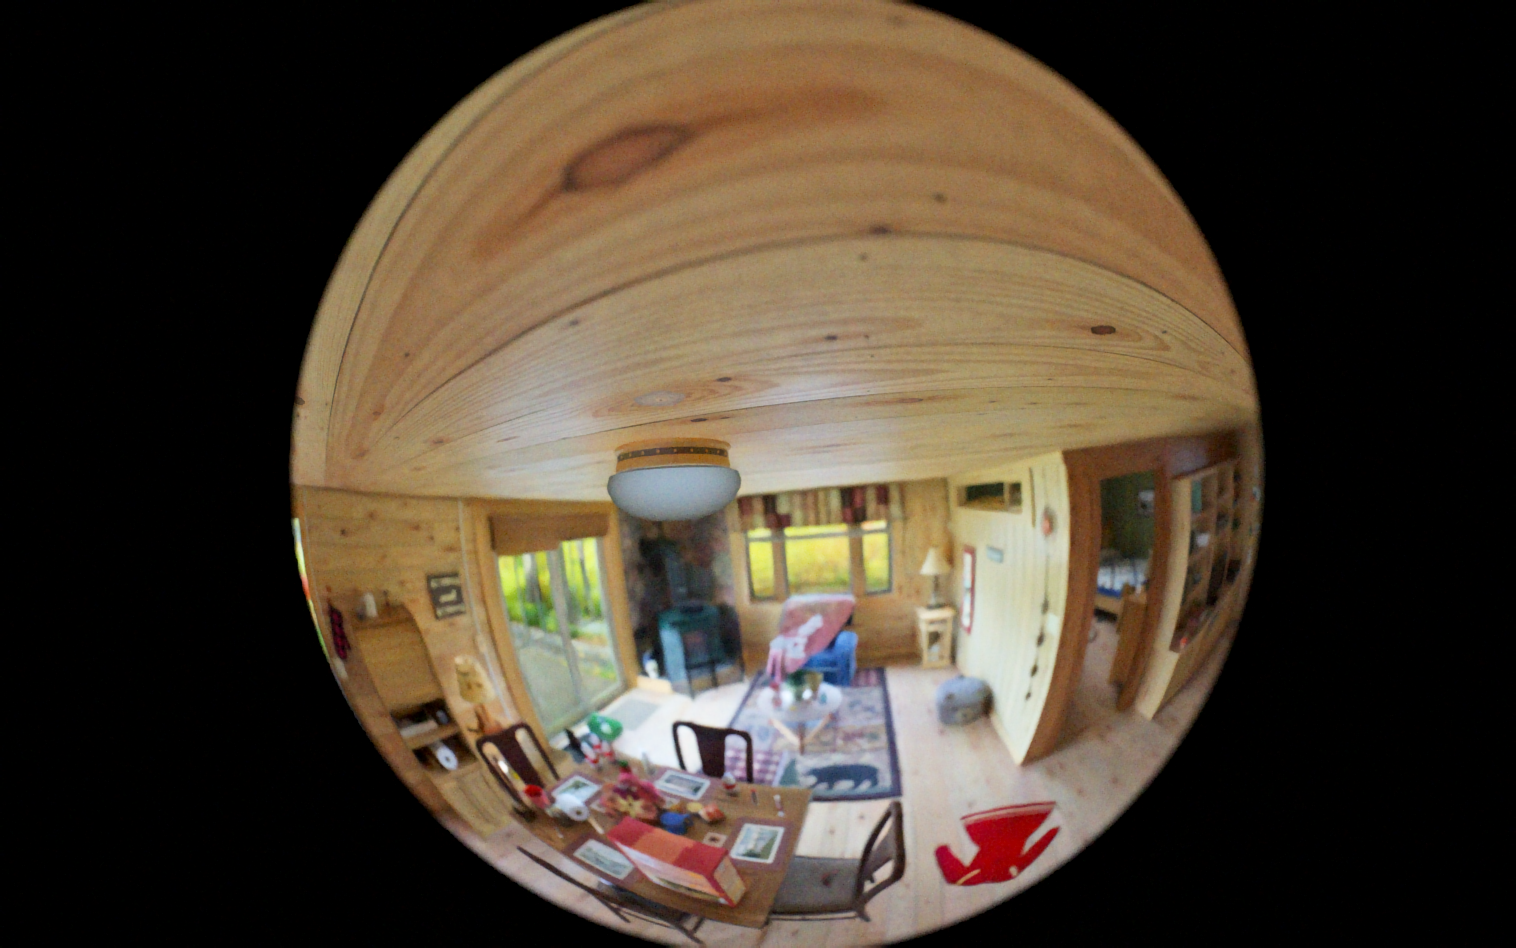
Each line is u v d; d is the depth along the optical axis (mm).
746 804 952
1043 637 1491
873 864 482
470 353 164
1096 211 63
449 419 272
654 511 556
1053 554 1530
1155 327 131
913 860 716
